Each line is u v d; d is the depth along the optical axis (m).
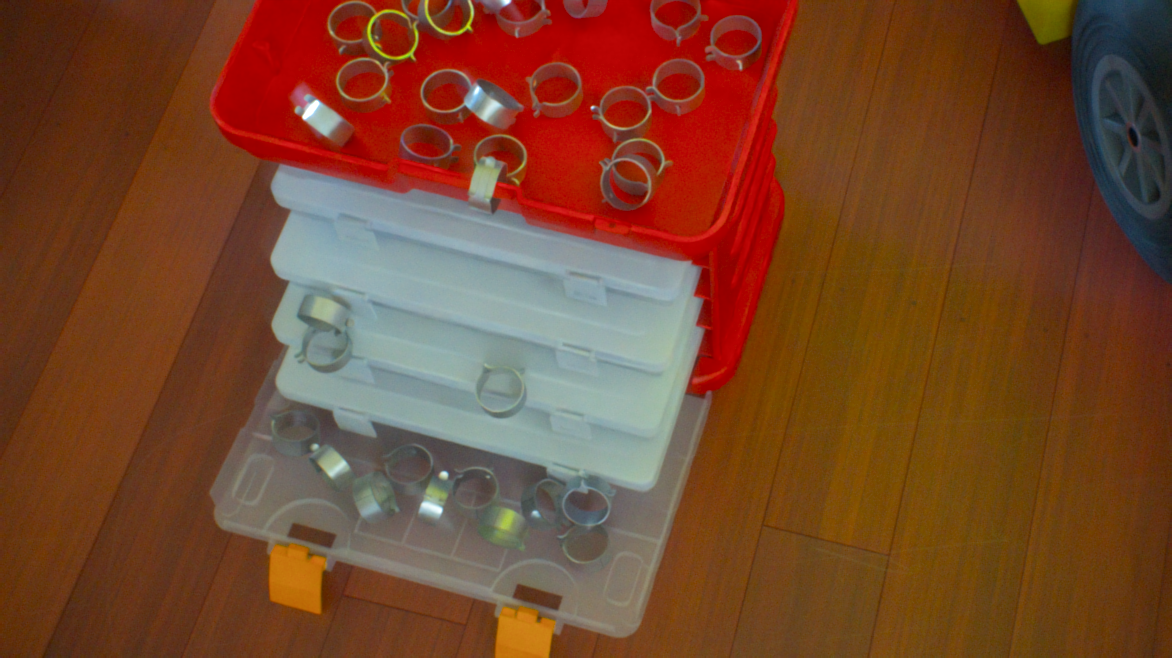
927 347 1.101
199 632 1.035
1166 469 1.059
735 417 1.084
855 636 1.020
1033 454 1.066
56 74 1.216
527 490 1.018
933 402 1.084
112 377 1.111
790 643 1.019
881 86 1.189
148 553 1.058
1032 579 1.032
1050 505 1.051
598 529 1.026
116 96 1.206
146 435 1.093
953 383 1.089
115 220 1.162
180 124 1.195
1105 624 1.018
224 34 1.227
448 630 1.030
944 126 1.173
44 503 1.075
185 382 1.108
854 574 1.036
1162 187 1.030
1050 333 1.102
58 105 1.204
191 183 1.173
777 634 1.022
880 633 1.020
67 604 1.046
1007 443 1.070
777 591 1.033
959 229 1.138
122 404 1.103
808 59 1.201
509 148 0.945
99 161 1.183
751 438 1.077
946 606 1.026
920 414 1.080
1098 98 1.076
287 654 1.027
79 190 1.174
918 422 1.078
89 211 1.166
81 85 1.211
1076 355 1.095
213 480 1.078
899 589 1.031
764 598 1.032
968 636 1.018
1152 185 1.055
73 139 1.192
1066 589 1.028
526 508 1.012
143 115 1.199
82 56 1.222
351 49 0.975
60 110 1.203
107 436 1.093
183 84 1.209
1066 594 1.027
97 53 1.223
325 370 1.005
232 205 1.165
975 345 1.100
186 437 1.091
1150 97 1.002
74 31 1.232
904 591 1.031
